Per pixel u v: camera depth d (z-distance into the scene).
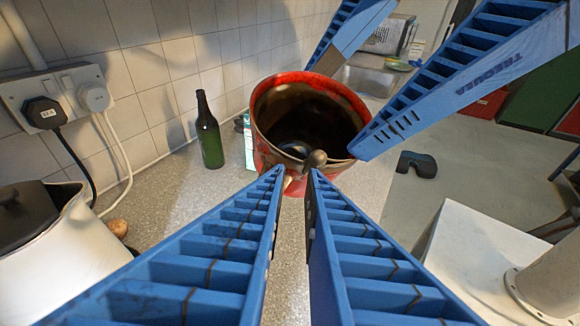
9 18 0.352
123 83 0.532
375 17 0.203
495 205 1.865
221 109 0.845
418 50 1.817
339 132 0.225
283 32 1.022
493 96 2.944
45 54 0.405
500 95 2.904
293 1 1.008
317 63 0.211
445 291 0.052
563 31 0.101
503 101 2.922
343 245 0.068
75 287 0.284
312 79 0.211
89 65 0.433
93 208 0.533
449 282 0.516
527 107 2.778
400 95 0.134
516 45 0.104
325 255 0.062
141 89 0.572
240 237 0.068
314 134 0.253
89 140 0.511
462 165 2.273
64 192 0.313
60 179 0.488
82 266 0.287
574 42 0.106
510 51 0.106
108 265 0.325
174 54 0.616
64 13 0.409
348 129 0.212
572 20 0.098
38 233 0.242
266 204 0.084
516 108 2.834
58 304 0.275
